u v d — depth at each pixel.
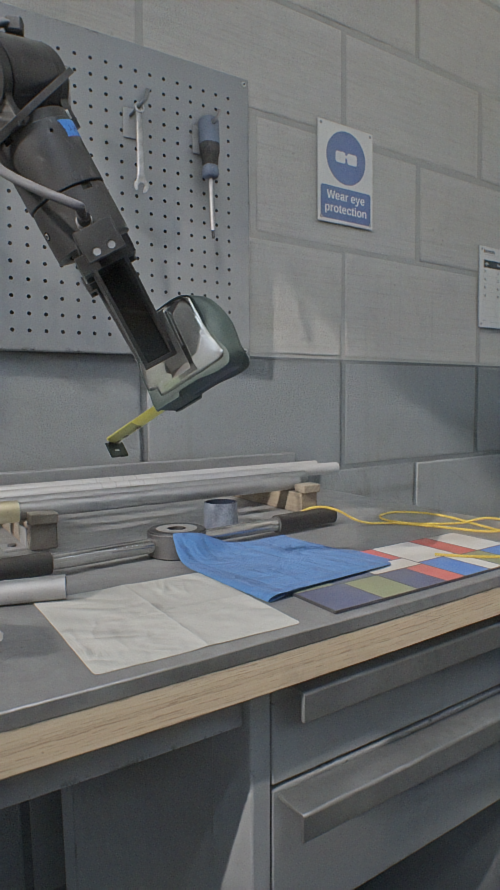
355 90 1.247
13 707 0.331
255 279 1.138
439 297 1.428
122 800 0.725
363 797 0.497
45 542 0.681
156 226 1.003
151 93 0.983
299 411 1.216
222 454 1.122
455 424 1.489
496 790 0.666
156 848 0.645
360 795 0.494
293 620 0.460
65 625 0.449
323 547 0.665
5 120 0.393
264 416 1.169
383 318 1.329
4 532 0.768
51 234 0.419
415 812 0.589
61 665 0.384
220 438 1.117
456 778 0.623
